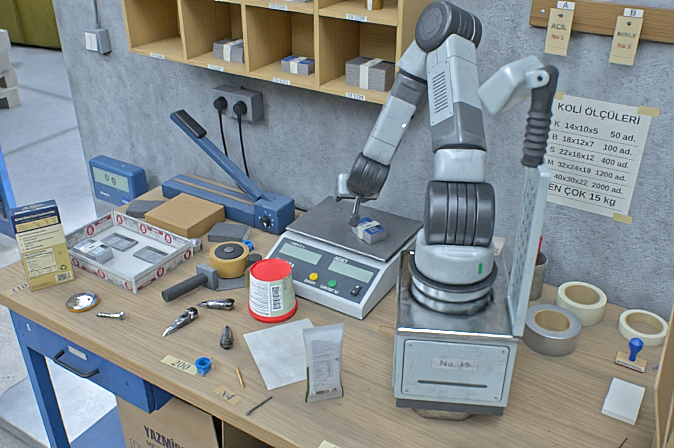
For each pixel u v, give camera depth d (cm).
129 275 167.4
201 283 159.8
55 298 159.2
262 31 163.4
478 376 114.6
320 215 173.6
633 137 139.3
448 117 118.0
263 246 179.8
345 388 132.9
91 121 237.4
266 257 164.9
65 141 461.7
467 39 124.5
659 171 139.4
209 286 161.9
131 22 180.1
